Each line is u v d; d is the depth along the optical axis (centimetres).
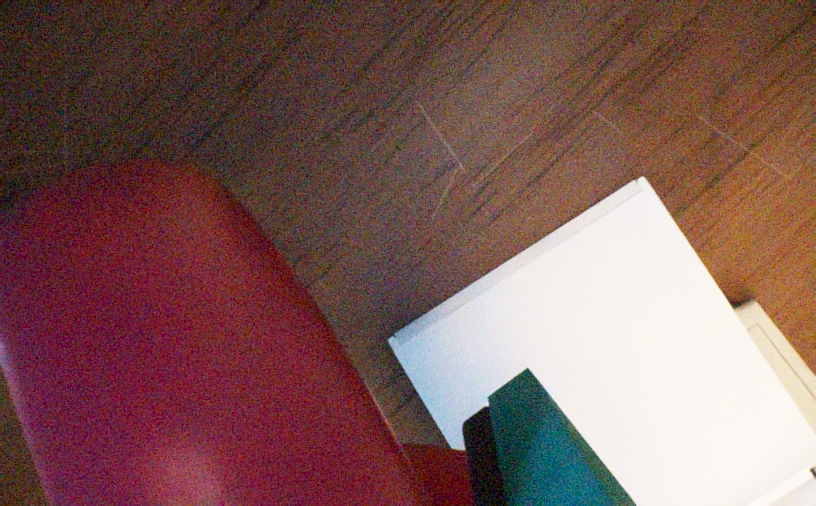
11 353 8.3
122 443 7.4
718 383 38.5
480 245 39.4
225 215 8.9
